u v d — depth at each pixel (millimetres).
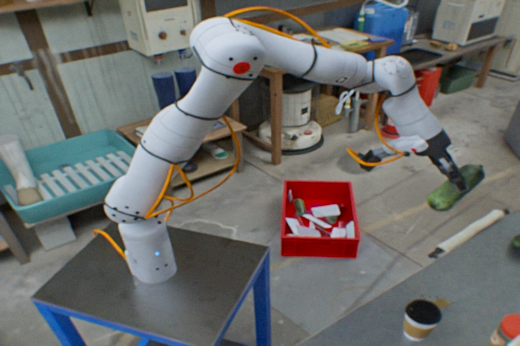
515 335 865
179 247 1175
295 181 2520
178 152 777
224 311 997
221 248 1168
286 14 804
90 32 2280
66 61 2293
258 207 2563
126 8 2218
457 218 2441
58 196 2052
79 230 2428
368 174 2823
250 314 1931
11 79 2196
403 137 909
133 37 2318
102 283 1075
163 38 2280
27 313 1962
